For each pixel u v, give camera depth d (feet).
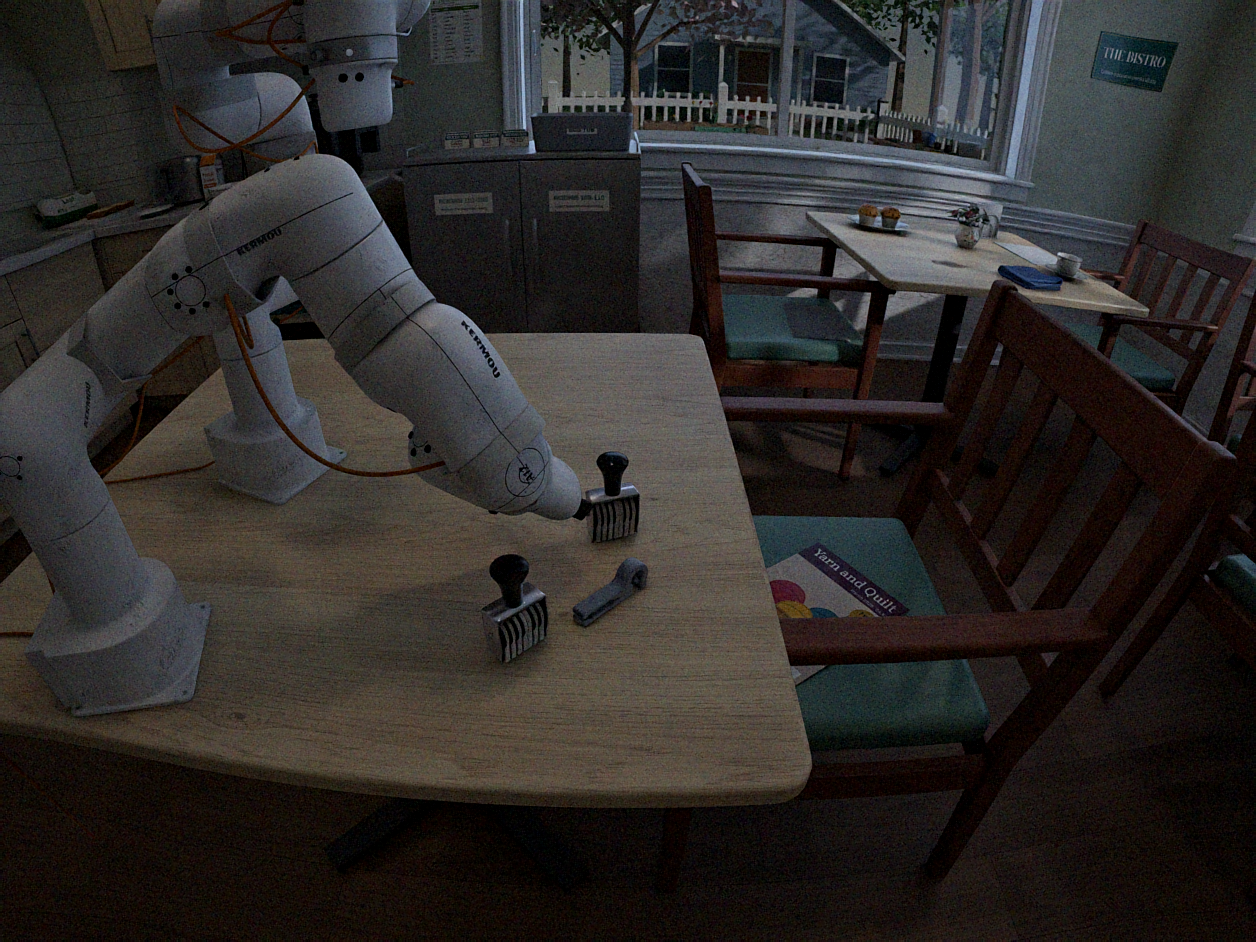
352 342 1.370
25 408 1.187
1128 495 2.154
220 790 3.727
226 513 2.357
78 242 6.338
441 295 7.418
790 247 9.007
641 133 8.446
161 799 3.589
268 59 7.301
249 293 1.230
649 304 9.502
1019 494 6.797
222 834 3.459
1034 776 3.882
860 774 2.663
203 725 1.544
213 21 1.441
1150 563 1.934
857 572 3.469
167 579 1.675
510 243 7.095
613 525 2.292
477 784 1.482
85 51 6.996
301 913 3.113
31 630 1.752
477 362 1.399
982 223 6.936
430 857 3.521
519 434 1.503
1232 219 7.003
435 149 7.420
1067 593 2.436
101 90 7.270
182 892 3.089
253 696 1.648
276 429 2.396
